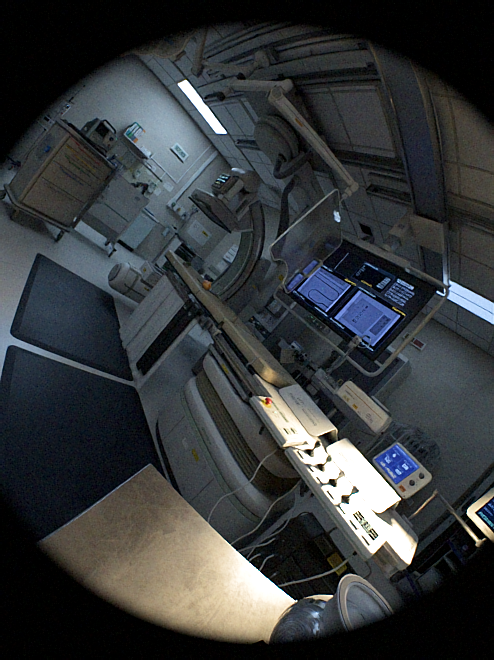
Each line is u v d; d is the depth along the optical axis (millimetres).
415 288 2256
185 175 5797
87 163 2673
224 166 6124
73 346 1761
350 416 1601
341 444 1285
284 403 1429
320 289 2786
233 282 3632
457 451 3507
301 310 4910
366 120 2256
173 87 4430
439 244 2361
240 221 3195
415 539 1089
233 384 1547
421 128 1590
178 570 225
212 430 1454
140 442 1540
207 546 274
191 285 2197
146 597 181
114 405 1625
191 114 5042
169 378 2490
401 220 2551
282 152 2893
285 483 1354
